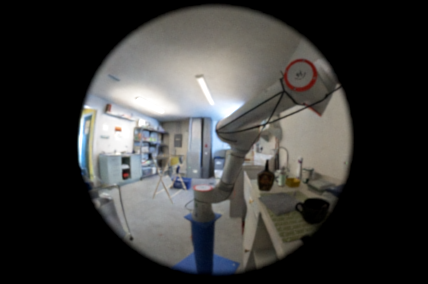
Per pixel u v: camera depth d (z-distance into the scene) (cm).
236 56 120.8
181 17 61.4
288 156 129.2
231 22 69.2
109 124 235.8
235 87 206.0
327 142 63.6
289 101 22.1
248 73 156.4
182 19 63.9
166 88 206.7
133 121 336.5
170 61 127.8
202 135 463.5
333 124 56.0
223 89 217.1
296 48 83.5
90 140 204.8
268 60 118.8
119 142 277.3
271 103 25.5
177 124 518.8
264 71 144.9
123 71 125.5
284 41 79.7
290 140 133.7
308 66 14.7
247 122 34.7
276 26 63.4
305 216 27.9
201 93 237.3
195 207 61.7
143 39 78.5
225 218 164.3
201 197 60.5
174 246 90.3
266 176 71.6
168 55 114.9
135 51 93.2
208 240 57.3
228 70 153.5
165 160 515.0
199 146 428.2
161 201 205.9
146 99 251.0
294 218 33.4
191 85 201.5
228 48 107.3
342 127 46.6
